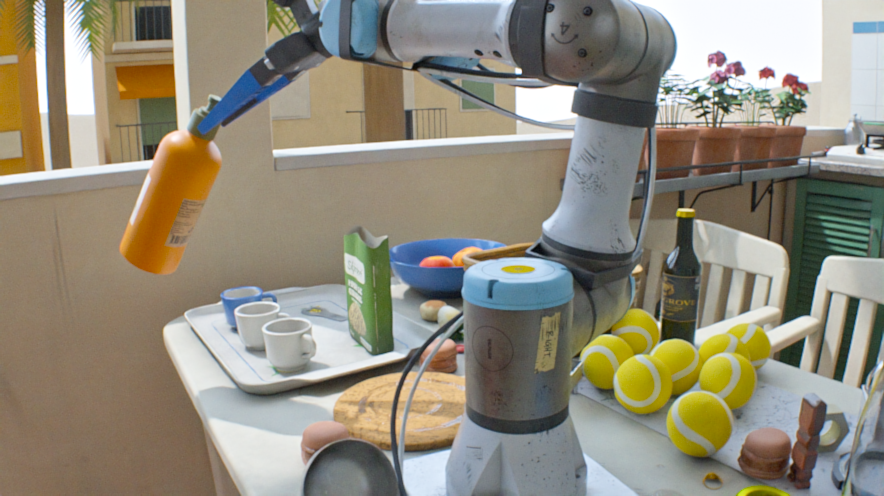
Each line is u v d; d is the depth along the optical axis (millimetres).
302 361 858
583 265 580
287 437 692
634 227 1696
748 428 668
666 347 750
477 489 521
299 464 637
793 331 1184
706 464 608
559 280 499
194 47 1139
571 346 526
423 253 1322
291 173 1284
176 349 954
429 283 1133
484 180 1533
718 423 591
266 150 1248
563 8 454
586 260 578
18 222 1024
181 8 1141
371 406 744
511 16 486
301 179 1297
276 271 1301
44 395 1089
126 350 1163
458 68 631
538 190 1625
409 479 591
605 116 546
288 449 666
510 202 1585
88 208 1088
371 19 551
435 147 1440
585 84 556
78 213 1079
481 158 1518
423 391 783
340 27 561
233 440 683
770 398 734
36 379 1077
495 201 1561
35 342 1068
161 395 1212
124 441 1184
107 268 1122
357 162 1348
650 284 1650
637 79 534
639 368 701
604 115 546
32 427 1082
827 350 1233
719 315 2150
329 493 547
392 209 1418
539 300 490
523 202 1606
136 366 1178
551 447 516
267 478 610
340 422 707
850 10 2396
